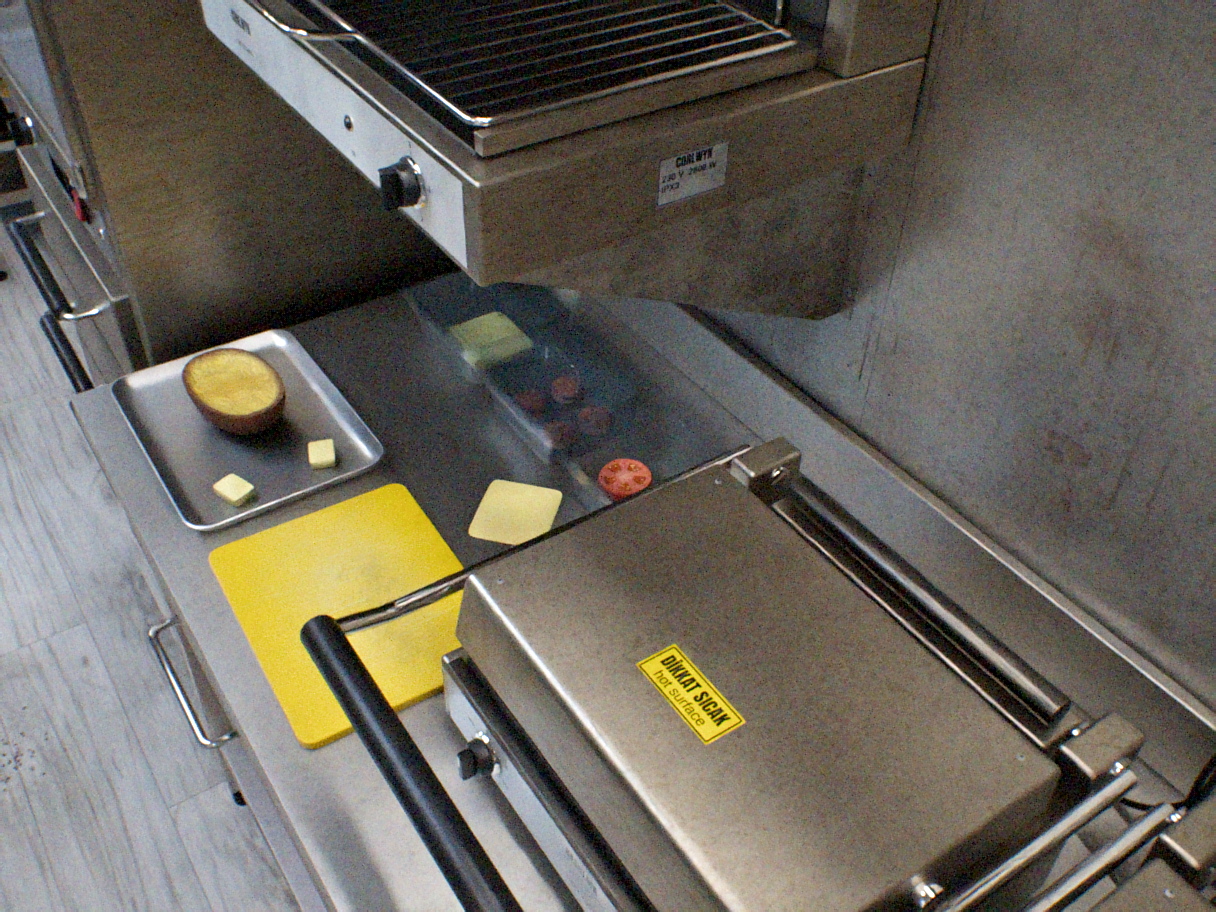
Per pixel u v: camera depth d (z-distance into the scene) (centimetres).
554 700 84.1
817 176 98.3
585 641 87.2
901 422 117.3
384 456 132.7
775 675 85.1
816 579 92.5
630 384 144.0
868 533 99.4
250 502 125.8
